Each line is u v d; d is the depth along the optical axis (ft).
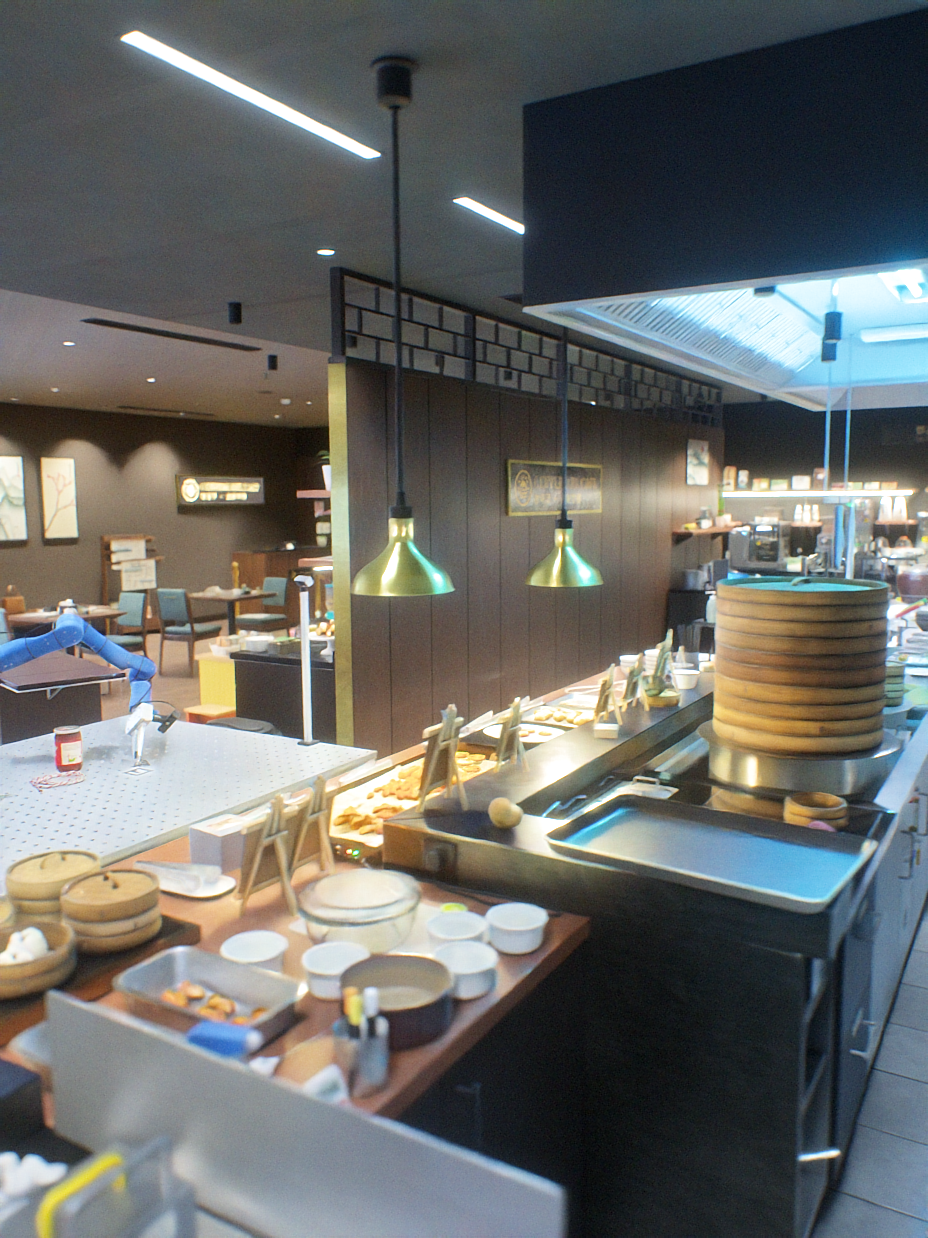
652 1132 6.722
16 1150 4.144
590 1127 6.973
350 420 15.954
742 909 6.222
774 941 6.138
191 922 6.412
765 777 9.671
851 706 9.477
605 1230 7.000
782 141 8.103
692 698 12.223
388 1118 4.756
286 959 6.202
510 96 9.068
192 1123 3.775
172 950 5.872
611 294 9.001
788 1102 6.202
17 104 9.164
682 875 6.299
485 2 7.347
